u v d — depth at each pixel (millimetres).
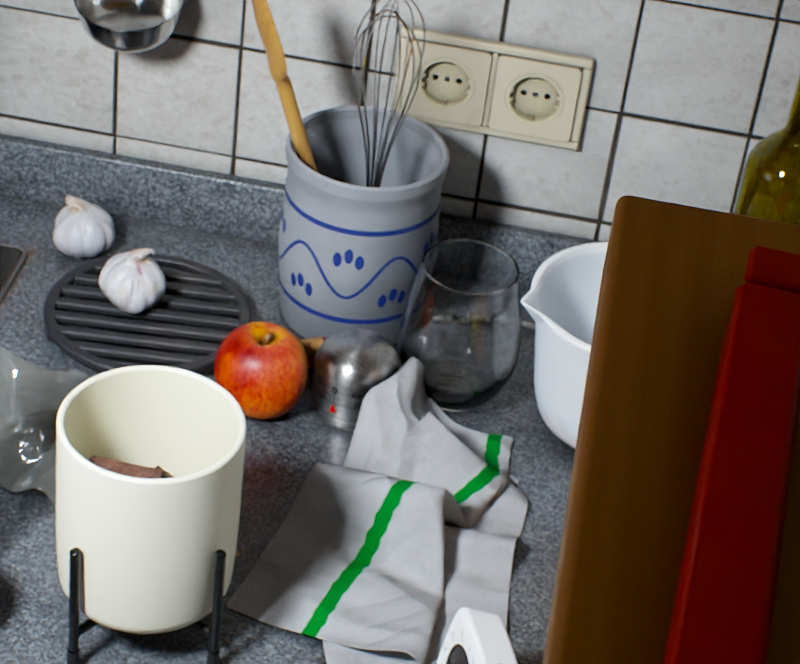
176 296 1624
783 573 278
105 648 1304
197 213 1699
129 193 1702
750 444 282
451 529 1406
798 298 313
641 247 341
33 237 1670
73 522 1228
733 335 304
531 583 1395
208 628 1283
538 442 1521
